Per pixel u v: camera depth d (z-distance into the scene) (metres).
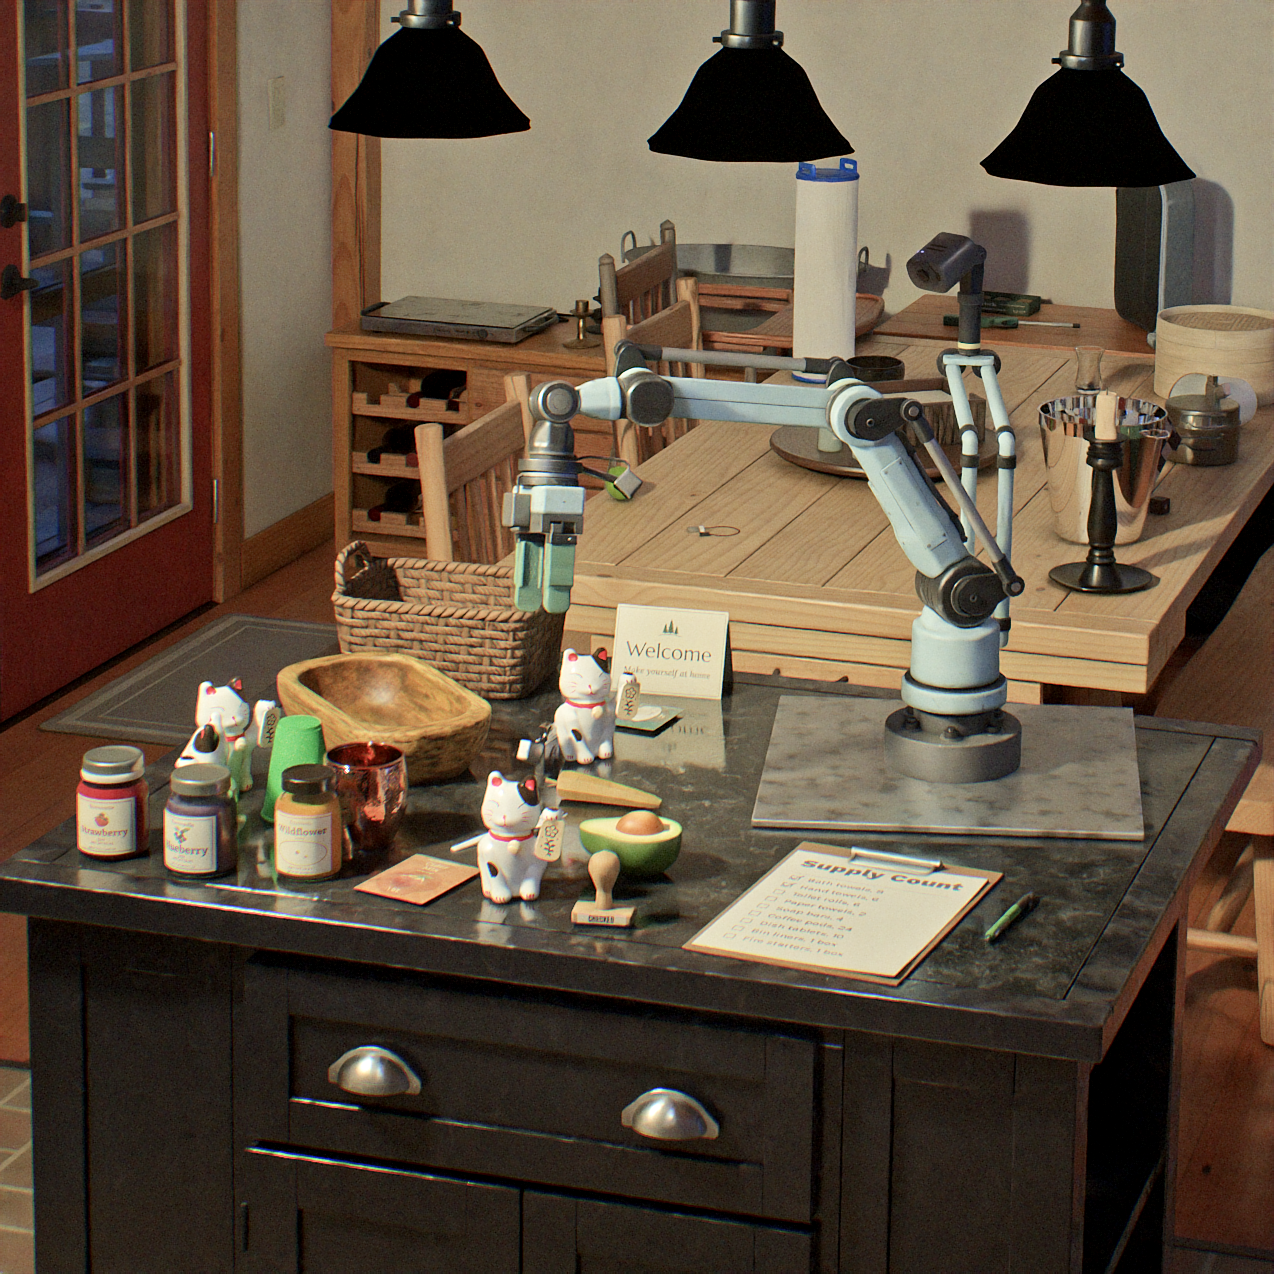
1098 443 5.190
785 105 3.438
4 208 6.557
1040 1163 3.266
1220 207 7.539
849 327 6.551
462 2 7.936
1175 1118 3.820
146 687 6.956
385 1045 3.422
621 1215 3.374
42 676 6.845
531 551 3.641
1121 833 3.669
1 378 6.603
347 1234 3.471
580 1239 3.391
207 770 3.510
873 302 7.185
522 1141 3.390
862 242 7.774
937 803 3.743
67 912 3.467
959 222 7.705
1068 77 3.369
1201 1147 5.013
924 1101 3.295
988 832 3.673
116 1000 3.519
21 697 6.769
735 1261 3.349
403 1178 3.433
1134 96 3.366
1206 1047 5.364
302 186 7.855
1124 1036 3.781
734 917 3.415
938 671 3.816
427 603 4.253
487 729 3.818
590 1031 3.349
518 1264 3.414
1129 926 3.432
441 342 7.627
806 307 6.527
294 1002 3.432
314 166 7.909
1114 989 3.273
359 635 4.091
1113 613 5.089
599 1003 3.363
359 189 7.988
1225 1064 5.303
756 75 3.436
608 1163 3.368
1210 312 6.649
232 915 3.416
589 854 3.588
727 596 5.152
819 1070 3.312
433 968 3.366
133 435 7.159
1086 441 5.388
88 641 7.021
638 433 6.913
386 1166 3.445
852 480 5.823
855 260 6.547
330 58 7.951
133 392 7.144
